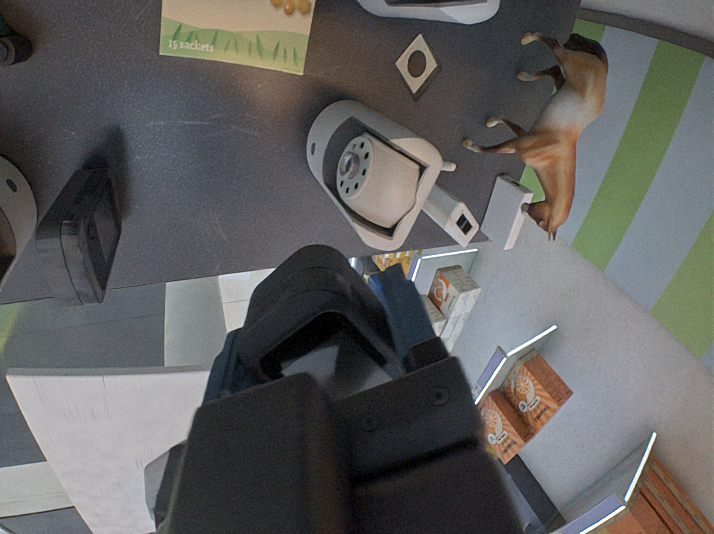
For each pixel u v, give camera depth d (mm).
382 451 62
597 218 546
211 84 209
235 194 267
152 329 1274
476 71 316
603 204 531
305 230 325
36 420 242
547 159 278
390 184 199
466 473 52
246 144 248
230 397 59
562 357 659
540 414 555
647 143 436
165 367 311
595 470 572
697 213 372
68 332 1053
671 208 412
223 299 1391
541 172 288
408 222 223
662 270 436
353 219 211
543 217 292
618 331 535
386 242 221
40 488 1372
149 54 176
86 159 187
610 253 527
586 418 601
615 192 505
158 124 204
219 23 152
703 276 370
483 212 465
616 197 505
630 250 490
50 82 148
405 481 55
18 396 218
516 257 764
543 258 693
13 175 150
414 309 99
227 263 300
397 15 206
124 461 344
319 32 225
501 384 646
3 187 139
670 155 402
